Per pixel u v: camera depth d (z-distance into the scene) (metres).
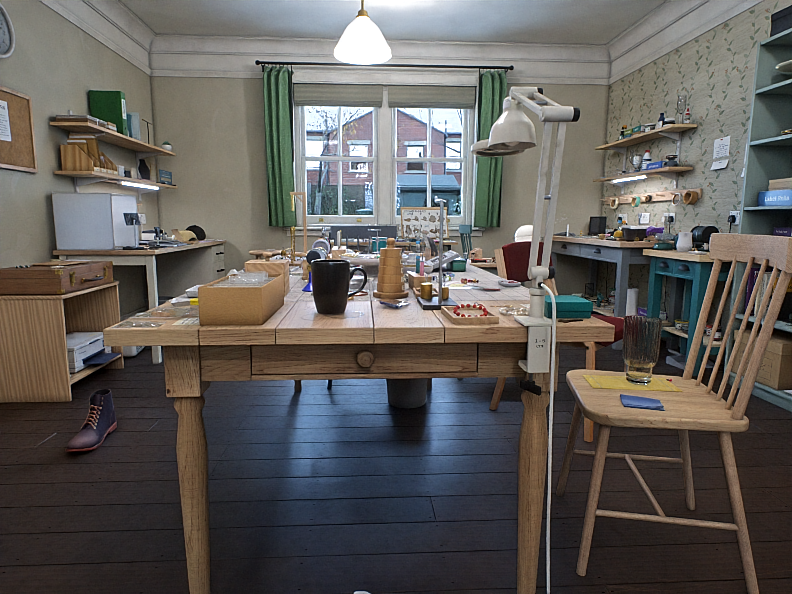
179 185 4.806
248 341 0.915
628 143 4.367
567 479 1.842
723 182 3.352
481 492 1.752
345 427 2.298
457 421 2.371
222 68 4.677
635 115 4.425
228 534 1.513
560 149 0.865
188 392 0.999
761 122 2.727
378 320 0.987
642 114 4.315
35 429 2.262
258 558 1.407
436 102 4.849
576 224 5.069
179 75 4.658
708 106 3.494
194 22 4.225
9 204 2.786
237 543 1.472
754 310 2.786
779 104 2.718
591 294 5.028
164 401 2.615
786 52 2.680
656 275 3.449
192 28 4.358
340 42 2.100
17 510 1.633
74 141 3.219
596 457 1.330
